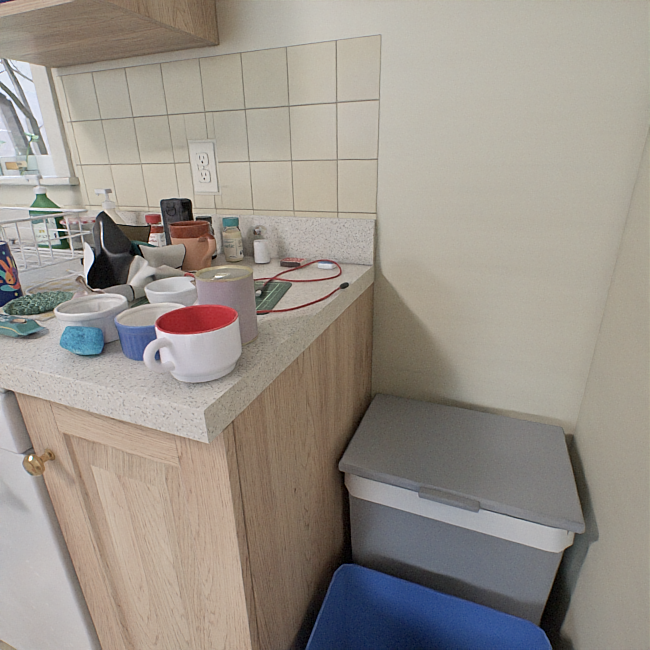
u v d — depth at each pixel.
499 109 0.752
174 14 0.771
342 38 0.807
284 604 0.669
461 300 0.899
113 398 0.448
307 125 0.888
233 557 0.515
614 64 0.672
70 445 0.577
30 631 0.860
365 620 0.835
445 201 0.841
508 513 0.678
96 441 0.539
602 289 0.791
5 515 0.701
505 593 0.752
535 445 0.815
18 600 0.822
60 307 0.563
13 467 0.627
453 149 0.802
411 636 0.802
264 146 0.941
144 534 0.578
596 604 0.641
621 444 0.623
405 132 0.823
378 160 0.861
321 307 0.672
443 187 0.833
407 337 0.977
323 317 0.675
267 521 0.570
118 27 0.767
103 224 0.714
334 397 0.782
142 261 0.732
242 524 0.507
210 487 0.483
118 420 0.505
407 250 0.905
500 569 0.735
